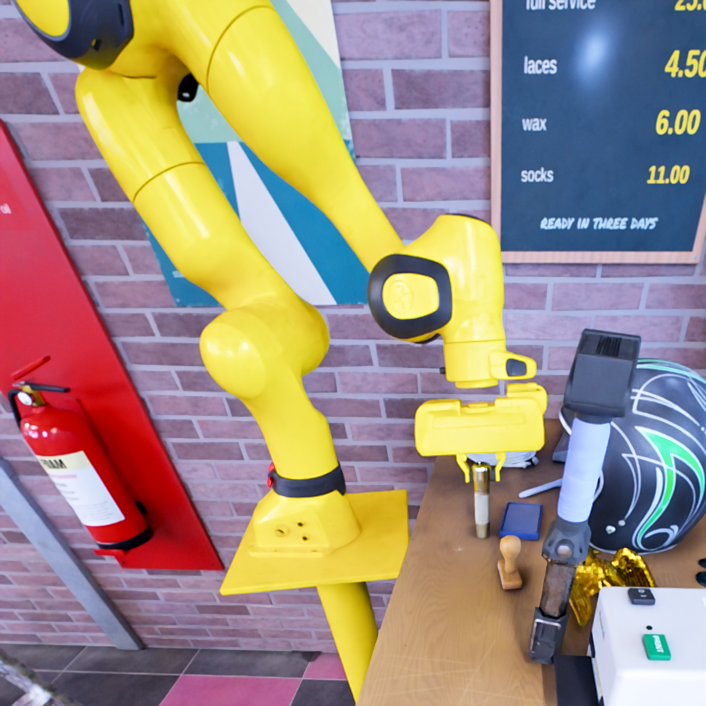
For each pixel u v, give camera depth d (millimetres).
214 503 1470
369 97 866
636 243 978
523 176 915
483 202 960
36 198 970
